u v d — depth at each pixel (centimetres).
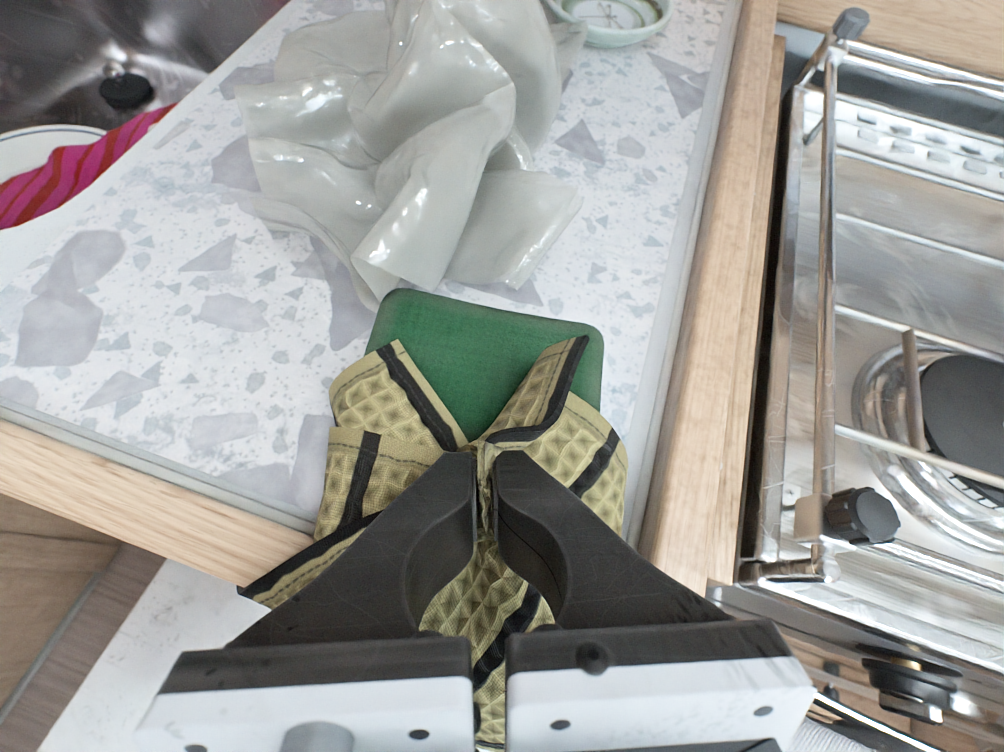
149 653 50.6
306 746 5.5
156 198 24.0
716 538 20.7
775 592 21.2
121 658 50.2
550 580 10.6
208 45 50.5
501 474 12.1
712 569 20.1
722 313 21.5
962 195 37.3
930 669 24.3
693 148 29.6
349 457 15.6
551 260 24.4
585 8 34.0
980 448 24.2
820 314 23.8
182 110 27.2
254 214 24.1
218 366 20.2
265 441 19.0
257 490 18.1
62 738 46.9
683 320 23.1
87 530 87.8
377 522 10.3
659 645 6.7
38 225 22.9
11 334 20.1
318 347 21.0
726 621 7.0
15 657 82.1
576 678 6.2
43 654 87.2
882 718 62.5
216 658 6.4
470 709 6.0
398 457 15.5
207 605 53.0
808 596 21.2
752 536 22.7
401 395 16.6
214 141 26.1
